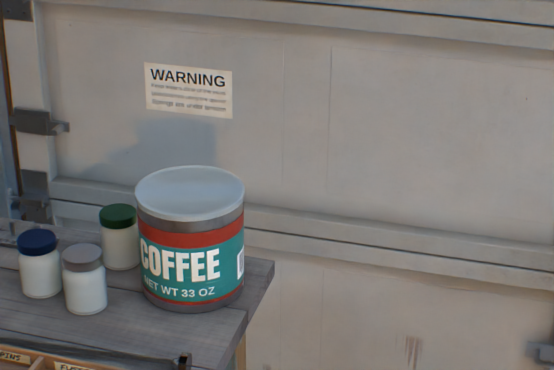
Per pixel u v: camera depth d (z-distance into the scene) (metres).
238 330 1.441
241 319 1.456
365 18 1.936
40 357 1.318
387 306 2.267
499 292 2.172
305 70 2.060
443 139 2.045
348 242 2.185
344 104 2.070
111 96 2.214
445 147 2.052
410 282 2.222
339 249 2.191
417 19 1.908
